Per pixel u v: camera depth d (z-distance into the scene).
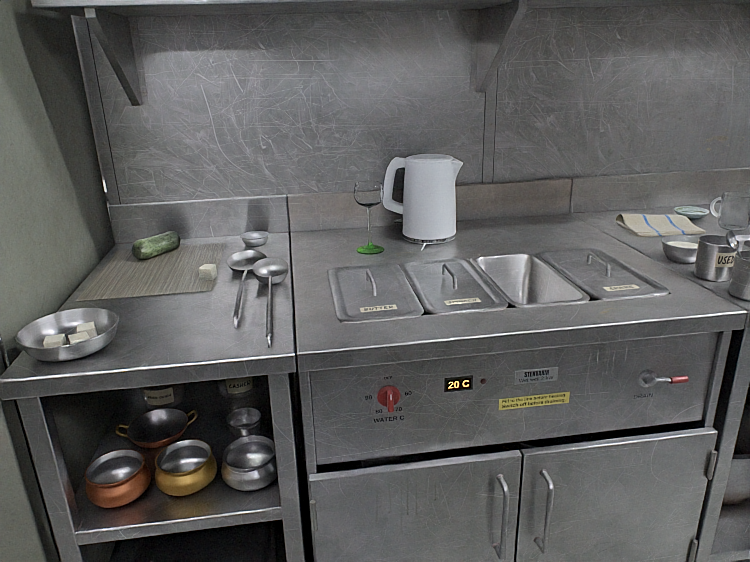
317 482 1.155
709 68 1.802
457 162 1.574
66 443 1.311
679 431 1.264
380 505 1.198
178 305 1.266
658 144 1.864
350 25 1.614
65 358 1.015
